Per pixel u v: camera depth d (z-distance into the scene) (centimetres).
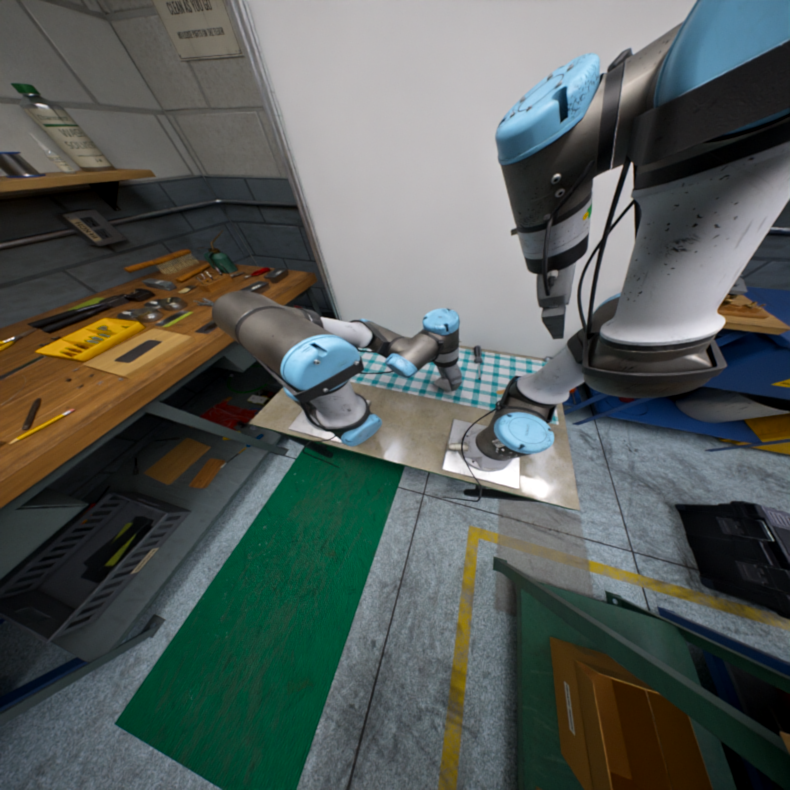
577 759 49.1
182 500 93.4
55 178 57.3
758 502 106.9
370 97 34.7
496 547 95.4
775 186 9.3
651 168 10.4
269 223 113.0
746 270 82.3
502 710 68.1
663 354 16.1
